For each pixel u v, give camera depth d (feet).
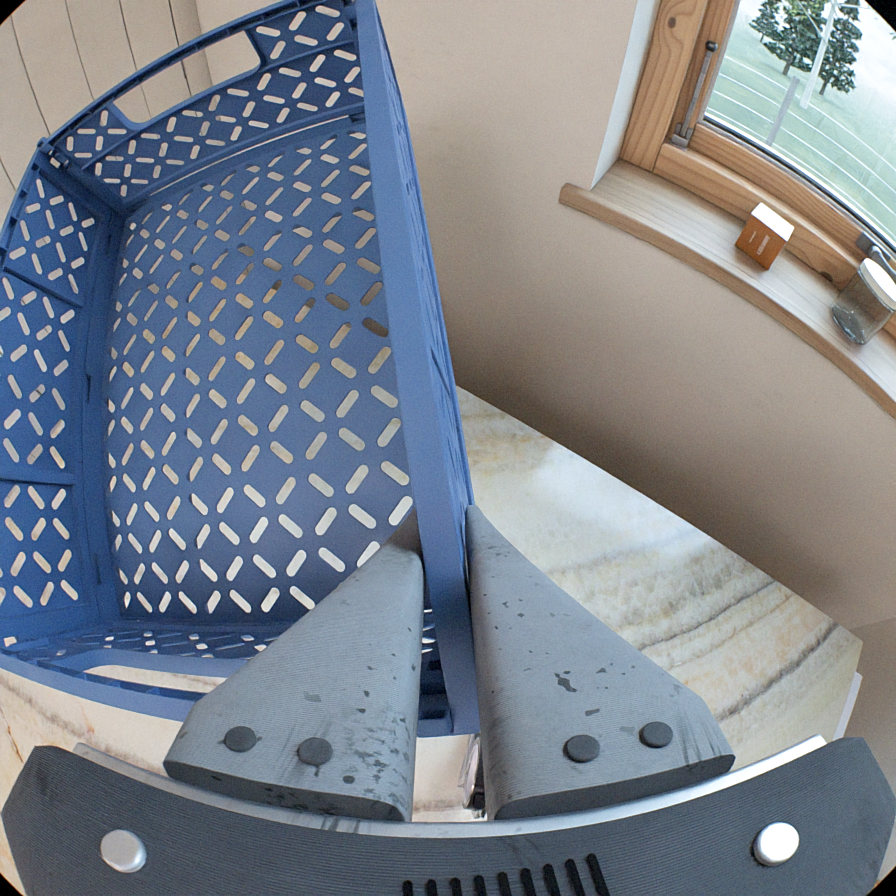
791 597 1.528
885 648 1.876
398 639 0.228
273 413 0.765
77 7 0.644
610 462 2.838
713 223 1.456
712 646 1.455
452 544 0.322
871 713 1.640
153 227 0.869
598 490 1.748
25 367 0.596
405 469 0.729
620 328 1.942
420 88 1.405
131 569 0.767
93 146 0.606
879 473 1.445
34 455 1.961
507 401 2.965
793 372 1.486
